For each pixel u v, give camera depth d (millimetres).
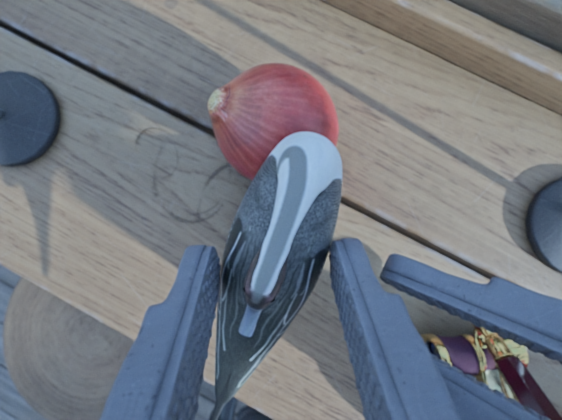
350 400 206
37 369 492
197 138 221
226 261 128
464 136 215
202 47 225
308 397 207
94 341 494
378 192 214
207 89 223
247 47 224
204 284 103
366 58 221
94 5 229
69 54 229
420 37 210
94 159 222
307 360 208
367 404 81
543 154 213
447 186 213
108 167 221
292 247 115
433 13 191
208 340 104
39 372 491
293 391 207
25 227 220
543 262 207
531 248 209
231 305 128
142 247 217
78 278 216
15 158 215
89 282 216
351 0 209
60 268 217
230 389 139
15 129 213
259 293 101
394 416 64
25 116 214
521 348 182
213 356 210
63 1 230
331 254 124
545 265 208
